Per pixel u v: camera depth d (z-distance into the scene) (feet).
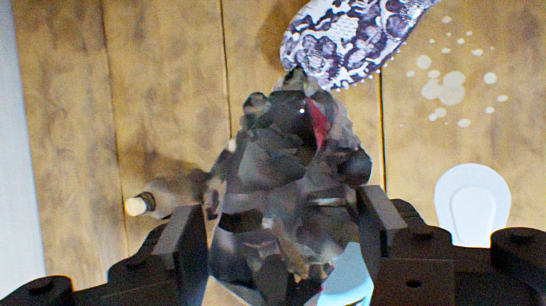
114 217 1.923
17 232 2.058
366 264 0.478
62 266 2.092
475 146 1.318
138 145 1.822
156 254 0.386
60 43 1.923
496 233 0.347
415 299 0.248
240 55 1.587
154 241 0.447
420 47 1.345
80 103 1.920
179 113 1.722
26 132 2.098
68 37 1.900
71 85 1.928
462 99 1.316
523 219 1.291
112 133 1.870
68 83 1.933
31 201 2.116
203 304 1.791
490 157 1.305
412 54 1.356
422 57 1.346
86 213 1.987
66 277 0.357
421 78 1.354
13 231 2.043
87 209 1.982
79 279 2.057
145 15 1.729
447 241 0.344
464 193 1.339
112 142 1.875
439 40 1.321
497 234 0.345
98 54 1.846
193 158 1.722
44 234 2.114
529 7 1.220
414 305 0.243
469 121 1.316
